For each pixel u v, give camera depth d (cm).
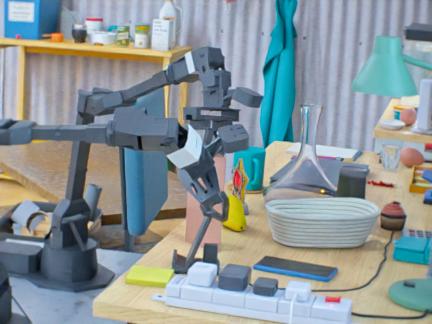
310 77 526.9
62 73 562.8
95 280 225.7
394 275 188.9
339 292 177.5
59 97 565.4
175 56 514.5
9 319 178.8
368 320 164.2
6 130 163.8
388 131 313.6
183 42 541.3
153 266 185.4
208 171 172.2
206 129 192.1
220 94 194.2
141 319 164.0
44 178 373.3
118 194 357.1
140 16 544.7
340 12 515.7
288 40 513.4
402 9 507.9
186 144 165.3
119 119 167.0
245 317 162.5
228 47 534.7
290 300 160.6
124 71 553.2
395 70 165.9
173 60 511.8
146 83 205.1
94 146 437.8
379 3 510.9
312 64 525.6
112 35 525.2
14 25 527.4
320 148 305.6
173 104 549.4
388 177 274.9
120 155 254.6
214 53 196.0
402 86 165.3
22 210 302.0
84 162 222.4
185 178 173.7
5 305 175.8
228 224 211.8
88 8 550.8
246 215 225.7
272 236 210.3
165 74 201.8
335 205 214.3
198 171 171.9
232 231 212.1
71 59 558.7
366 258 198.8
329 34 520.3
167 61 503.7
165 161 288.5
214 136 200.2
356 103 524.6
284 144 312.3
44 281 222.3
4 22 528.7
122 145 167.7
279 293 163.7
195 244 181.3
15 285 220.8
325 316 158.6
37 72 566.3
